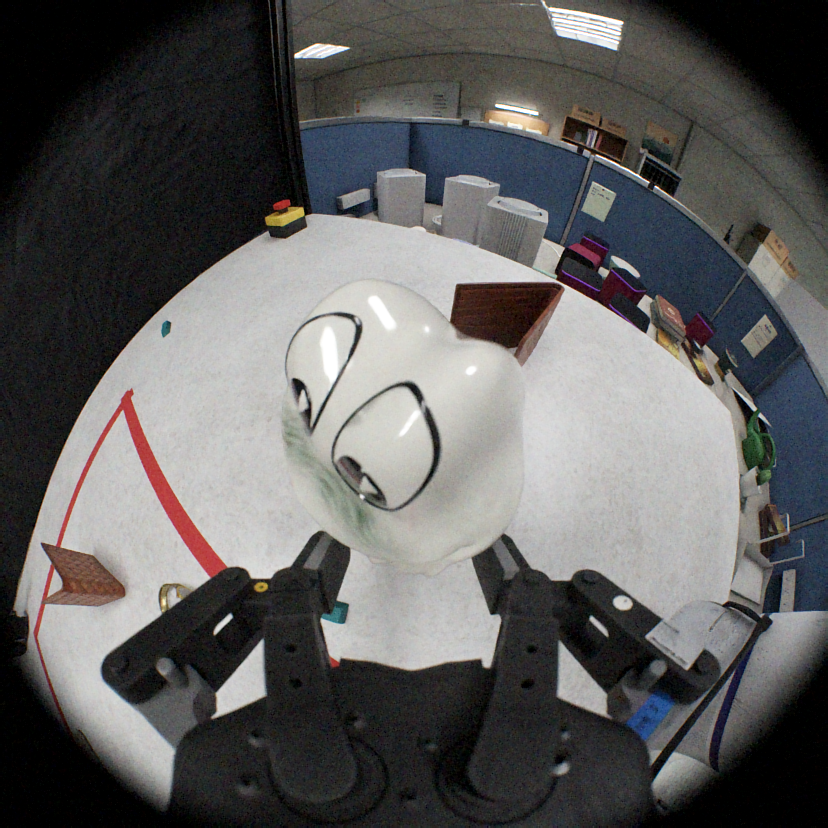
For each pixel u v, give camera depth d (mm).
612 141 1259
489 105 1634
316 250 398
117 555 123
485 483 67
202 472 194
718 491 192
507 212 430
